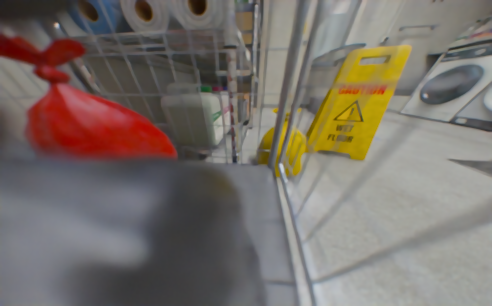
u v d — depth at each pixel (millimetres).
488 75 1187
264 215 287
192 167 85
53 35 341
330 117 700
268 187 367
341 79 140
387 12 1670
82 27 338
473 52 54
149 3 307
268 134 532
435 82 62
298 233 220
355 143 699
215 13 297
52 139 189
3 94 282
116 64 492
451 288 264
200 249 50
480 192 500
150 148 285
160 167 70
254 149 858
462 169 639
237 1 819
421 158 738
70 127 194
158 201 54
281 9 1761
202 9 340
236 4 828
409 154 782
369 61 1989
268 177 407
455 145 897
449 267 294
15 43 156
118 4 330
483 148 851
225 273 53
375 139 1007
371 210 430
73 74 329
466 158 735
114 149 232
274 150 406
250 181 390
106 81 465
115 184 50
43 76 182
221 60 632
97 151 217
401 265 298
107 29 335
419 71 1993
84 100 209
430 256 313
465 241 343
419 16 1659
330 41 1895
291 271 199
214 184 88
